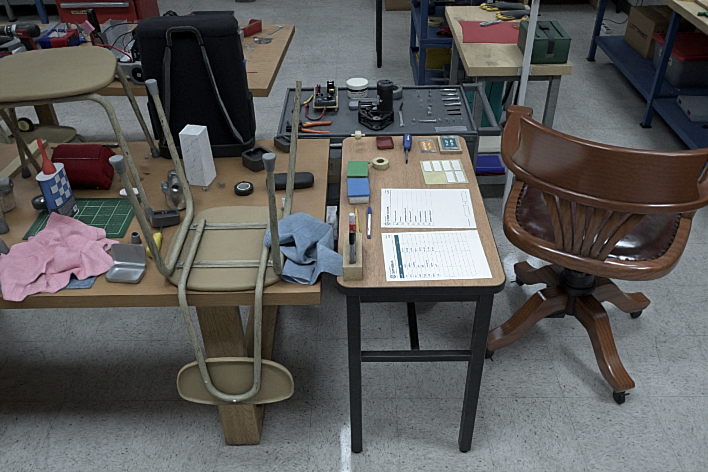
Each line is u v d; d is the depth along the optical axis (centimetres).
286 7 621.6
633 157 169.3
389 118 248.3
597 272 195.3
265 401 181.0
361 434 203.3
